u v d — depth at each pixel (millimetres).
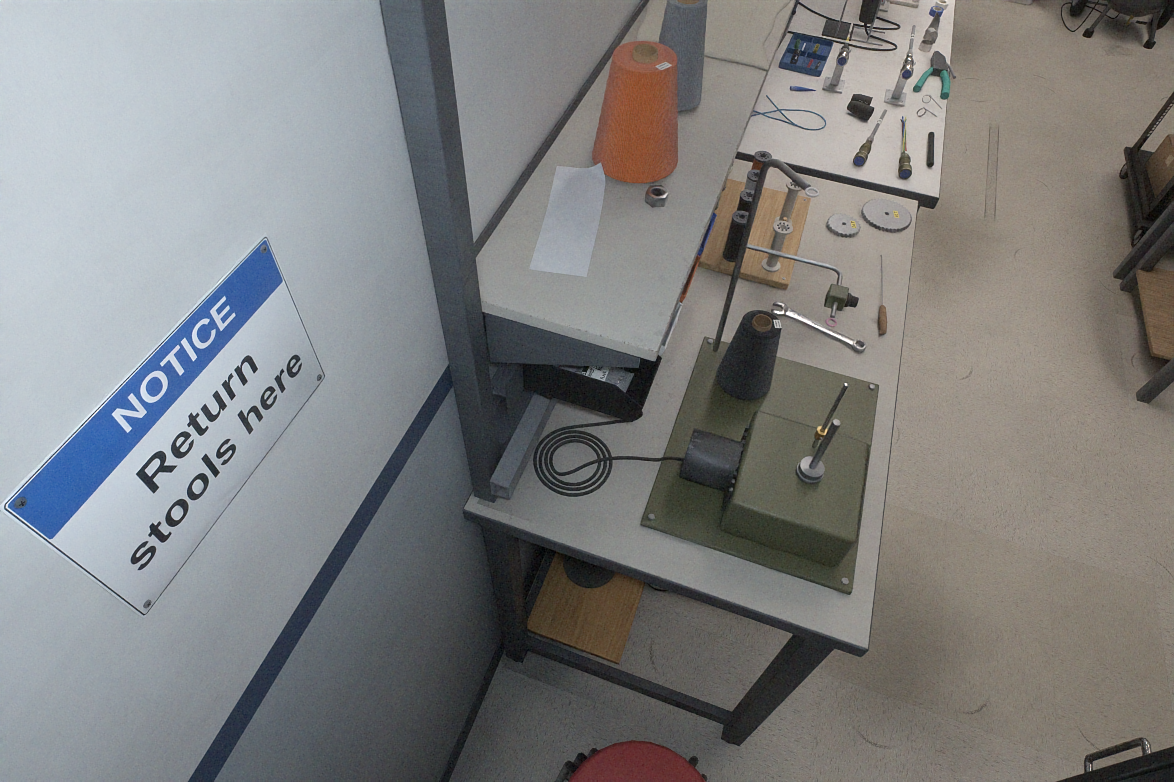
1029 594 2117
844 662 1978
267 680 754
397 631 1099
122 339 449
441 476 1085
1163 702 1940
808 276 1613
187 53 434
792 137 1949
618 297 908
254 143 509
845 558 1183
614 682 1806
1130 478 2377
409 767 1395
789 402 1378
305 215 588
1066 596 2117
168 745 620
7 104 345
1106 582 2148
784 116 2007
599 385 1031
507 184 996
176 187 455
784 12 1401
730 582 1164
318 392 685
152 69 414
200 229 484
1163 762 804
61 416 423
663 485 1257
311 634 821
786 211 1655
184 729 636
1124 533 2251
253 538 652
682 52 1093
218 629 641
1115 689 1957
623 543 1200
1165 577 2164
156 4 404
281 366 614
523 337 922
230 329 539
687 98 1148
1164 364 2692
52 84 362
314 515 747
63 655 478
